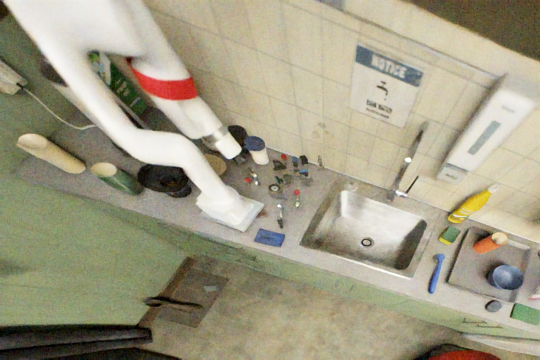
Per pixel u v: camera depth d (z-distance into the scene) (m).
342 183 0.797
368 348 1.610
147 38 0.354
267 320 1.536
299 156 0.754
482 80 0.430
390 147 0.640
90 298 1.007
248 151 0.749
